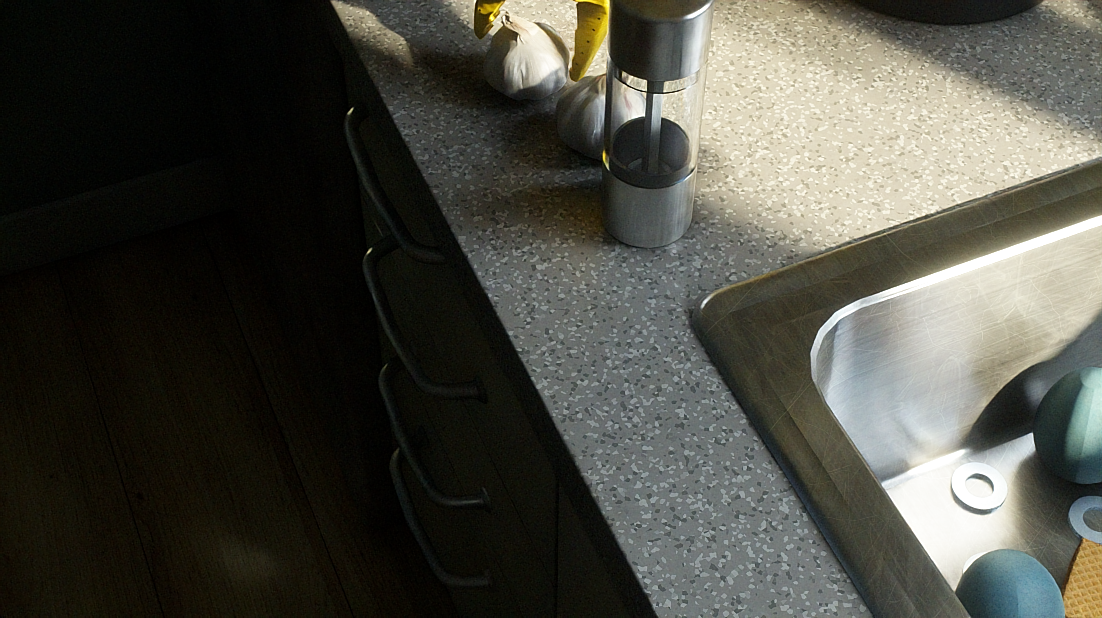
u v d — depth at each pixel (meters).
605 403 0.774
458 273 0.864
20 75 1.827
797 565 0.716
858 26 0.958
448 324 1.143
